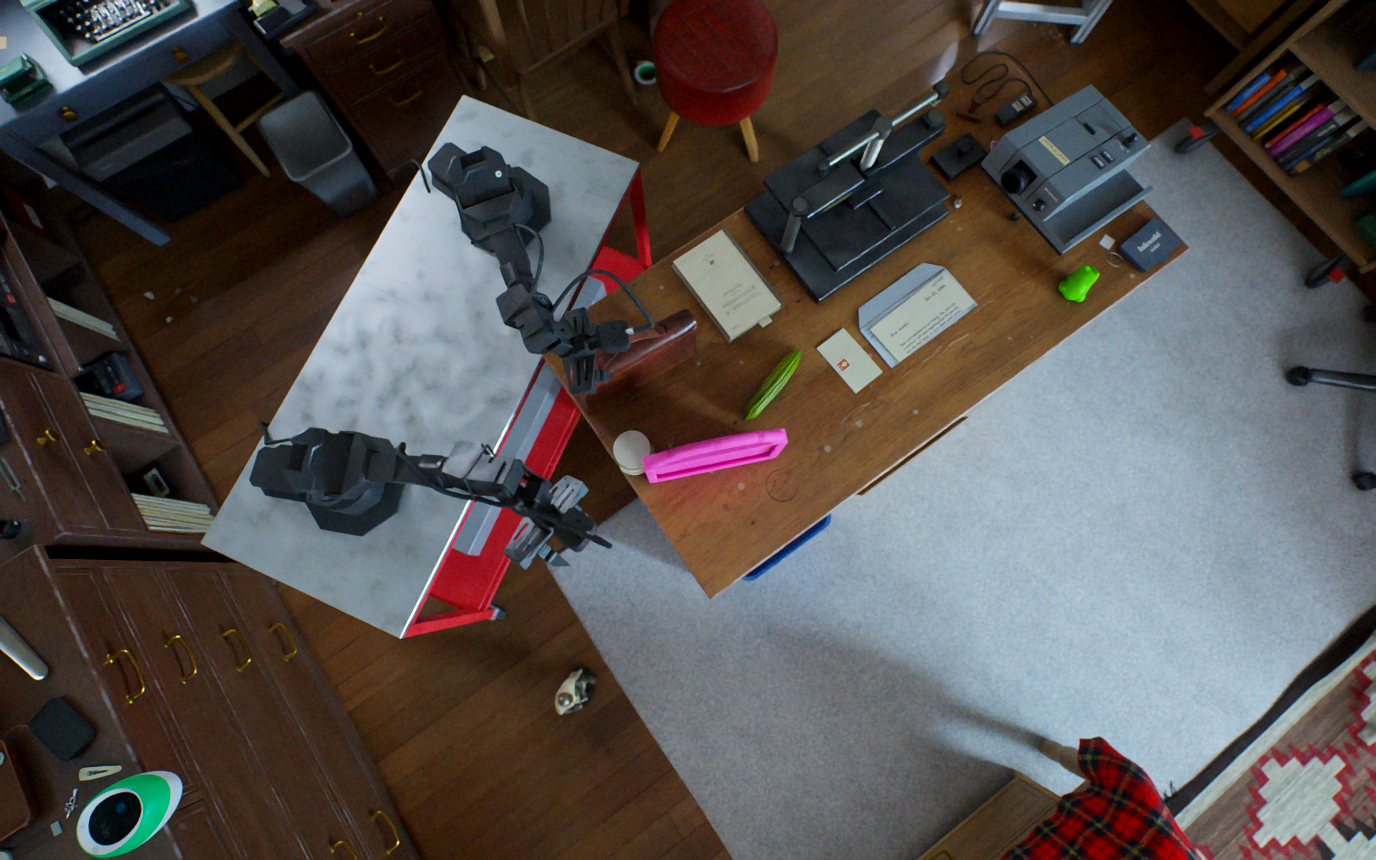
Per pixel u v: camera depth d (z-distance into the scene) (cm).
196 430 229.2
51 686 129.8
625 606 214.8
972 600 214.9
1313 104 235.3
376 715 208.1
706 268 153.1
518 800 202.5
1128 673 209.6
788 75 260.9
